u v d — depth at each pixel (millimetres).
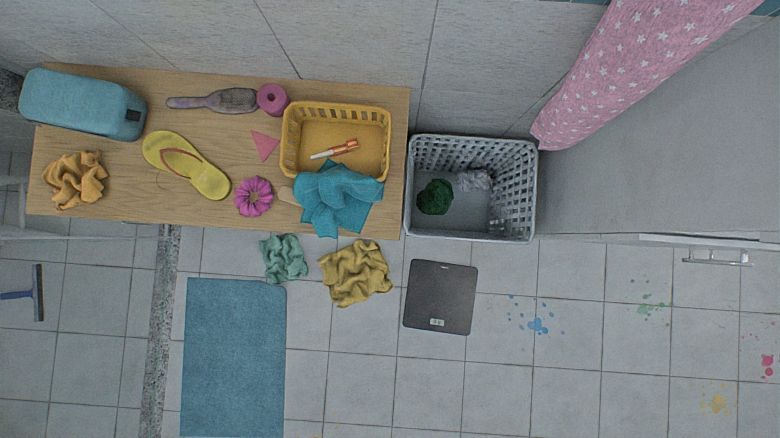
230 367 1766
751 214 631
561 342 1779
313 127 996
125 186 992
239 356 1769
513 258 1799
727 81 696
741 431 1758
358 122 985
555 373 1771
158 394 1761
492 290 1791
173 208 989
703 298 1790
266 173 994
